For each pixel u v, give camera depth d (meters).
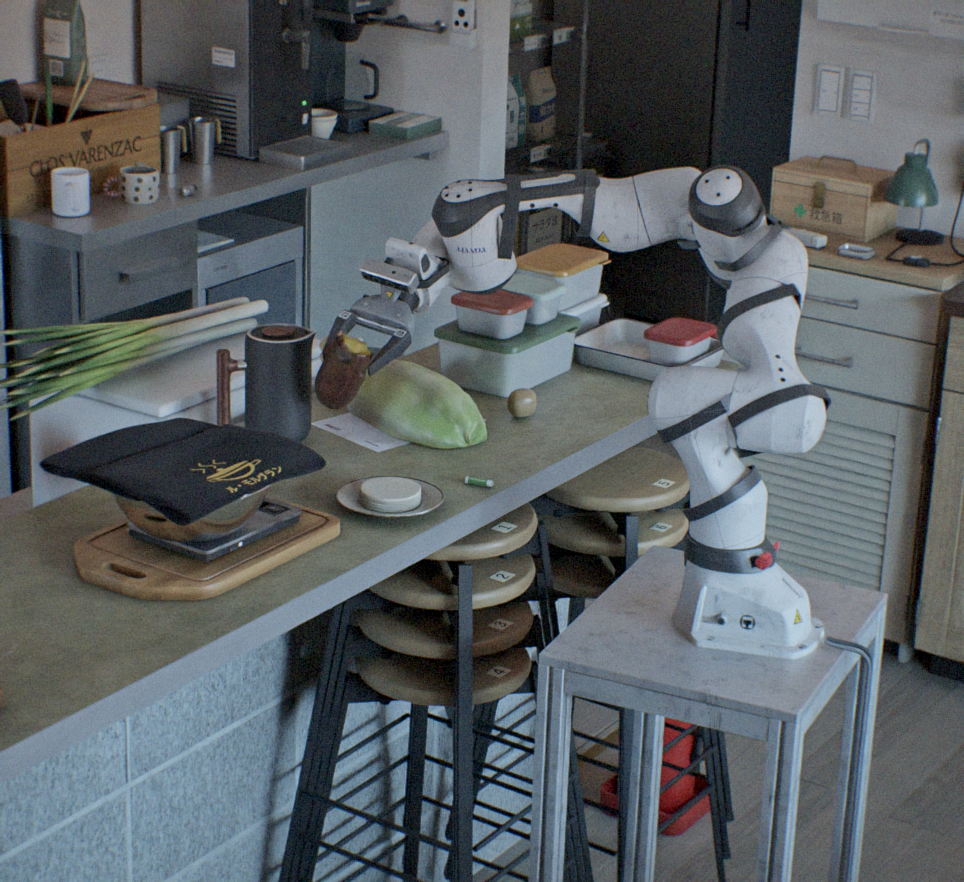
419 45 5.903
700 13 7.011
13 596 2.937
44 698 2.666
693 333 3.878
